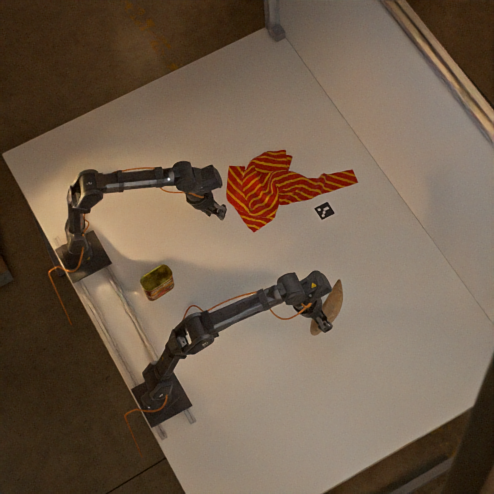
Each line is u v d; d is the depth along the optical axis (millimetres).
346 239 3676
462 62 5064
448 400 3417
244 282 3622
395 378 3455
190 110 3927
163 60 5140
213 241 3693
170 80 3987
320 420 3406
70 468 4304
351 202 3736
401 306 3561
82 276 3627
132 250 3691
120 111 3938
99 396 4429
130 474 4283
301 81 3961
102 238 3716
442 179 3346
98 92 5076
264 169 3800
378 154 3745
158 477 4274
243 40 4052
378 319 3545
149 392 3304
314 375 3471
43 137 3903
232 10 5251
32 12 5296
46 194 3800
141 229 3725
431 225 3607
